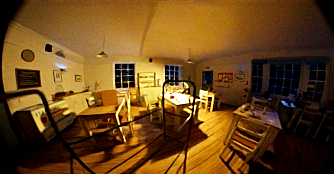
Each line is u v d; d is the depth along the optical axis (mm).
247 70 2349
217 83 3892
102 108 1059
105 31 1206
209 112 2541
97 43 1623
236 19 820
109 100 1235
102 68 2866
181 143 1199
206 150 974
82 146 721
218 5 642
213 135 1333
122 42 1961
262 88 2057
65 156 396
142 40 2019
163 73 4368
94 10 543
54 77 944
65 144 204
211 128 1592
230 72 3091
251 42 1386
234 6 558
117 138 1177
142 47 2544
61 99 1000
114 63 3178
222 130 1450
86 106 2228
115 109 1080
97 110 952
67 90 1503
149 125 1798
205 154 895
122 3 608
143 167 688
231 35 1394
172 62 4513
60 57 1044
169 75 4726
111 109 1062
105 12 678
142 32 1590
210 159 786
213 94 2492
